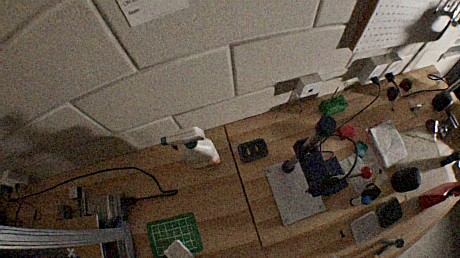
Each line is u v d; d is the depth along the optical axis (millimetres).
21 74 233
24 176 543
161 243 528
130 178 631
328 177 359
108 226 501
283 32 382
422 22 381
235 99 568
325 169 367
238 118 687
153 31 292
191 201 586
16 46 186
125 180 629
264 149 638
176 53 353
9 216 556
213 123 666
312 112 690
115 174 641
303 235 513
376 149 595
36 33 193
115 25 254
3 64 192
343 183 523
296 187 569
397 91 640
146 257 510
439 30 429
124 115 470
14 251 240
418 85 710
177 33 312
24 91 266
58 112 363
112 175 640
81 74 307
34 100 298
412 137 603
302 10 332
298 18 349
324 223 521
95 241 368
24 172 537
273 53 431
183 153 487
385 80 733
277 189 572
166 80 411
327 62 519
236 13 309
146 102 455
